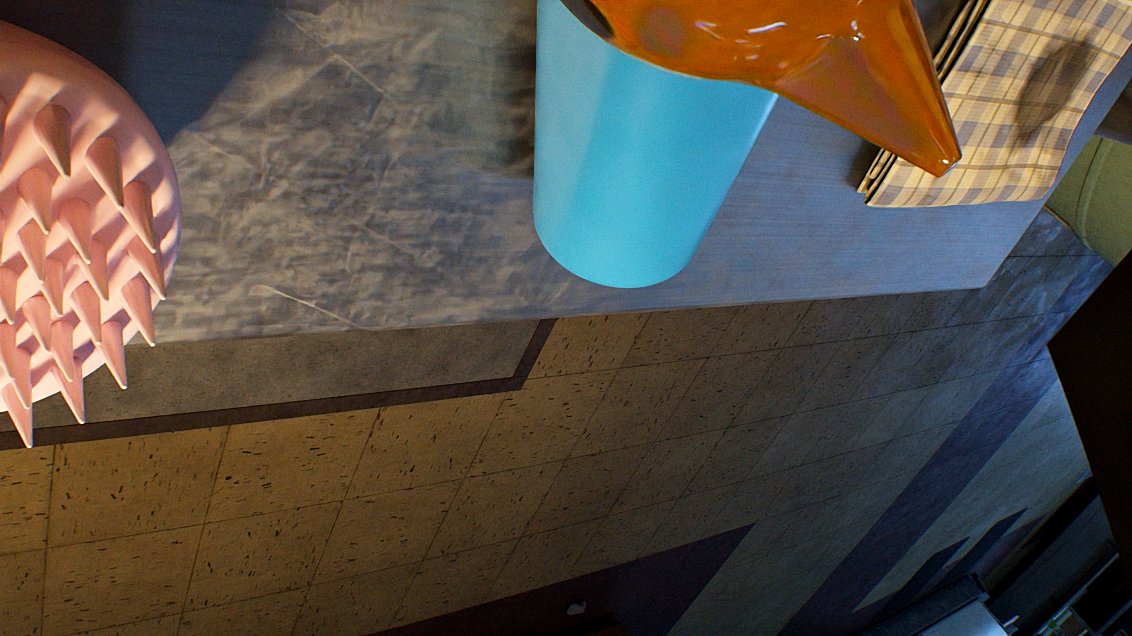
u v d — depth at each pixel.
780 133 0.352
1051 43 0.400
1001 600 8.893
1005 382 4.117
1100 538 8.115
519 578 2.733
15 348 0.169
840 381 3.016
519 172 0.294
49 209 0.152
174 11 0.202
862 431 3.461
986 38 0.363
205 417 1.617
